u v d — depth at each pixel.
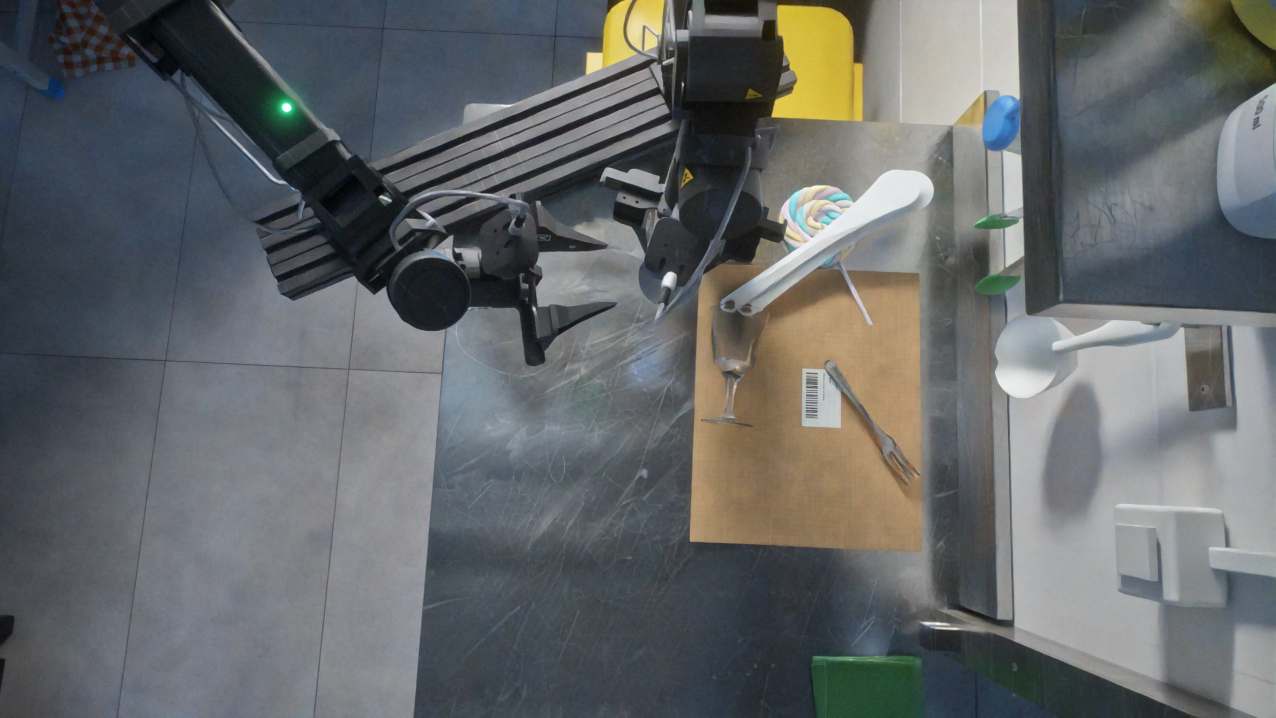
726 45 0.540
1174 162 0.393
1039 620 0.851
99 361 1.951
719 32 0.540
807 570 1.006
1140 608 0.687
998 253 0.965
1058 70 0.401
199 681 1.840
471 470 1.023
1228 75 0.400
